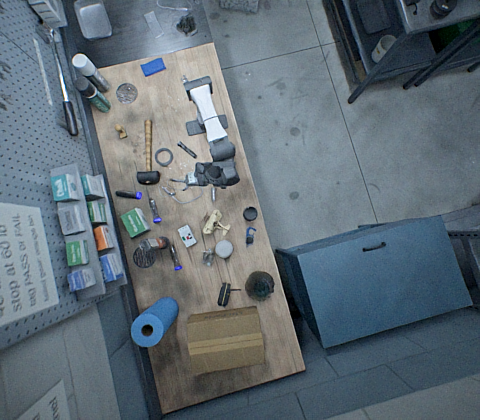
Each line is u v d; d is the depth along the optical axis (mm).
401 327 1467
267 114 2334
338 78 2387
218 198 1343
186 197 1339
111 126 1363
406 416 896
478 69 2433
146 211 1326
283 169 2289
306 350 1499
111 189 1332
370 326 1330
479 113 2392
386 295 1348
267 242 1329
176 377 1254
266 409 1107
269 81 2364
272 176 2280
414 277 1361
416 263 1368
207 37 1427
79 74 1338
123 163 1346
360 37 2045
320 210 2264
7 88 798
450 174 2329
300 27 2424
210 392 1252
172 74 1401
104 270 953
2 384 582
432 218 1394
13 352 622
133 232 1255
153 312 1026
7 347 612
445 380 1008
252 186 1354
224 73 2359
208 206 1338
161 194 1337
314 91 2368
